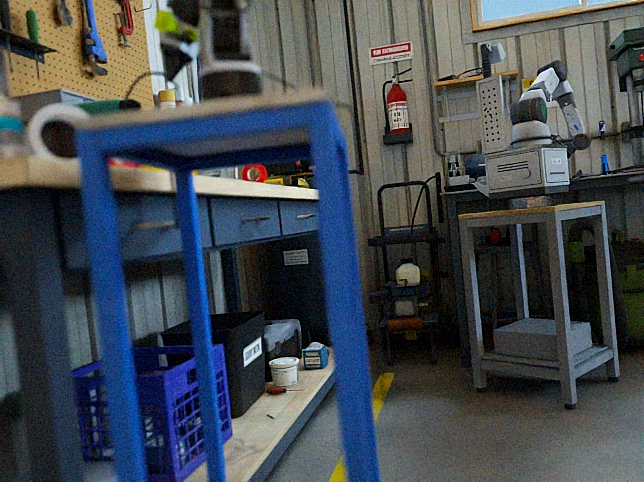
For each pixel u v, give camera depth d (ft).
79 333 5.841
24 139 3.053
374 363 9.821
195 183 3.971
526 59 10.354
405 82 10.872
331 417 7.351
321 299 9.817
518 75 10.436
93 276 2.326
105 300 2.325
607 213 10.181
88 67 6.263
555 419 6.522
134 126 2.290
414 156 10.908
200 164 3.403
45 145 3.182
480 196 8.879
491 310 10.031
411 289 9.574
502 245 9.373
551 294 10.472
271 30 11.424
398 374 8.999
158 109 2.274
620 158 10.097
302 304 9.798
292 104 2.231
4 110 2.520
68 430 2.665
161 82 7.989
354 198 11.220
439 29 10.676
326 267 2.241
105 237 2.315
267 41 11.456
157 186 3.466
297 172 9.904
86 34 6.159
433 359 9.407
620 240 8.937
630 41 8.982
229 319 7.125
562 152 7.383
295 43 11.325
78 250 2.872
